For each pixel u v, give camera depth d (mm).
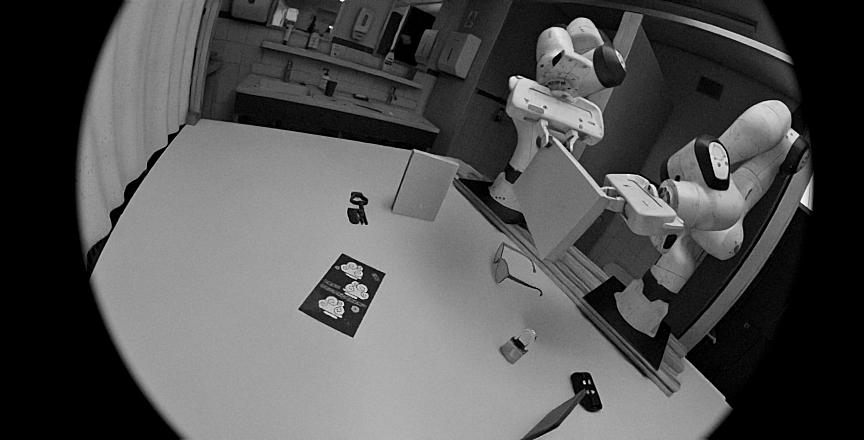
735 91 1314
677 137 1787
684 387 408
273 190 588
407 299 477
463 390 337
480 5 1898
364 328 382
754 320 835
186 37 474
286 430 191
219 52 1294
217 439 135
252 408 193
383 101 2143
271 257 418
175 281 266
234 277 341
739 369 804
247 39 1363
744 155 351
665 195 363
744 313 911
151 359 156
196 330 231
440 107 2200
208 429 139
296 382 253
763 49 474
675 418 315
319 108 1467
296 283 398
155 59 353
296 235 498
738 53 1090
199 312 255
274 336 296
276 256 426
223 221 424
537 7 2337
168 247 301
